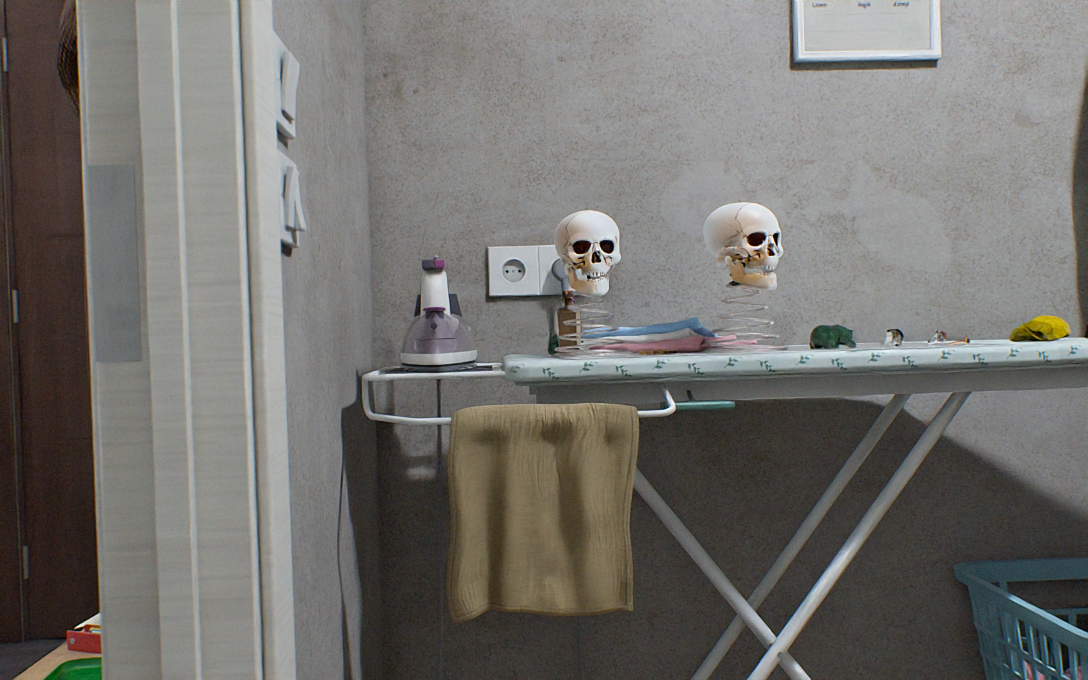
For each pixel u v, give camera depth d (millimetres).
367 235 1557
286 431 855
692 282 1611
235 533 774
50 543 2951
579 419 1112
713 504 1618
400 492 1595
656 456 1613
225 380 772
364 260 1511
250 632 776
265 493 793
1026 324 1342
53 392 2945
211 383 772
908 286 1627
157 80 756
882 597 1633
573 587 1119
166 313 759
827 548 1628
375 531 1539
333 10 1281
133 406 769
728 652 1623
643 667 1617
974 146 1628
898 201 1624
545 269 1591
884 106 1620
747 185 1612
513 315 1599
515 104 1594
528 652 1609
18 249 2934
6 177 2926
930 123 1624
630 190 1604
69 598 2956
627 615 1615
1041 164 1633
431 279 1297
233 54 769
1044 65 1631
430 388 1595
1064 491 1644
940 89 1624
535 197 1597
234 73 769
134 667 773
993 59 1627
